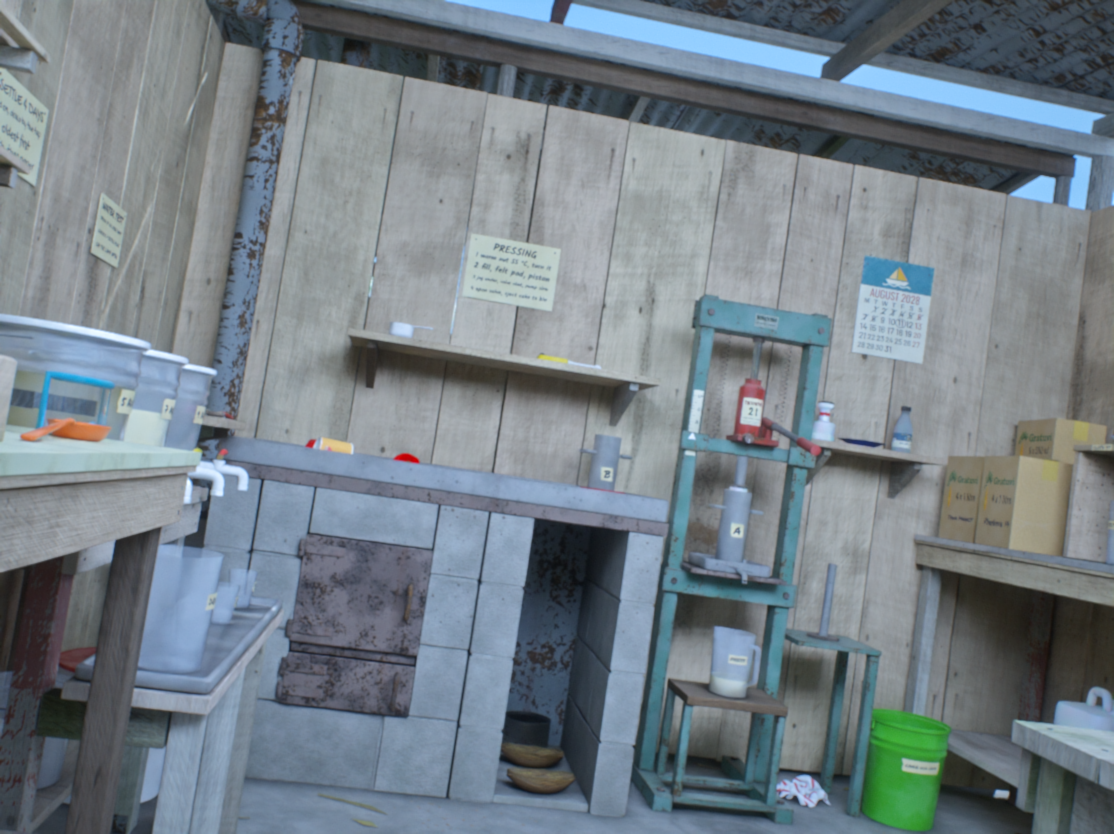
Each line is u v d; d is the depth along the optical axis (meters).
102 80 2.362
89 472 1.018
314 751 2.771
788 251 3.690
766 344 3.665
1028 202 3.824
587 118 3.605
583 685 3.232
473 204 3.540
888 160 4.483
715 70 3.737
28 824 1.563
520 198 3.563
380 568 2.801
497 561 2.860
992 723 3.731
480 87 4.299
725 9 3.695
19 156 1.970
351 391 3.460
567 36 3.666
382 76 3.513
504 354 3.218
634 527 2.912
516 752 3.136
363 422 3.461
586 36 3.675
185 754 1.550
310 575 2.775
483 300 3.532
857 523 3.687
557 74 3.818
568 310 3.571
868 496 3.697
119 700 1.416
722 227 3.659
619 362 3.589
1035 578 2.982
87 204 2.390
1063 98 3.893
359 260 3.479
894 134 3.991
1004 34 3.511
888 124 3.989
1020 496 3.215
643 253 3.615
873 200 3.741
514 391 3.535
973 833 3.231
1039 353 3.808
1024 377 3.797
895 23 3.259
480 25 3.624
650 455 3.592
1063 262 3.835
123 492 1.180
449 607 2.833
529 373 3.531
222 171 3.428
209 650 1.838
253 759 2.749
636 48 3.699
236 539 2.766
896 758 3.183
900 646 3.693
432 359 3.500
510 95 3.793
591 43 3.677
